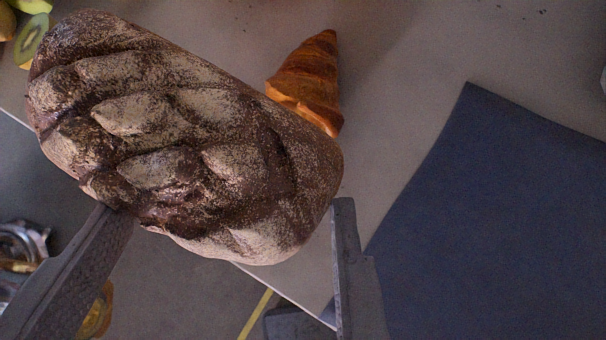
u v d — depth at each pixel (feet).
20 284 3.307
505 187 0.973
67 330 0.454
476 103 0.980
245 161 0.495
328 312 1.055
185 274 4.293
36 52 0.517
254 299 4.167
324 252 1.058
